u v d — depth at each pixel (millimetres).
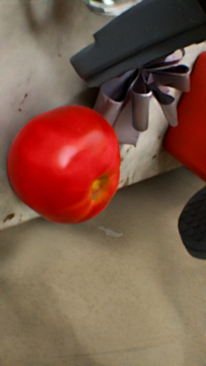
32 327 178
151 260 289
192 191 501
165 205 414
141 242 312
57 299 208
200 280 281
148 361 177
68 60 154
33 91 148
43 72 146
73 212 138
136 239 315
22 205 193
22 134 131
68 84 166
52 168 121
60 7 127
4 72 126
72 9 133
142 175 335
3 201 175
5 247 239
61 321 191
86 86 179
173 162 405
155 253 302
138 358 178
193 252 101
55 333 179
